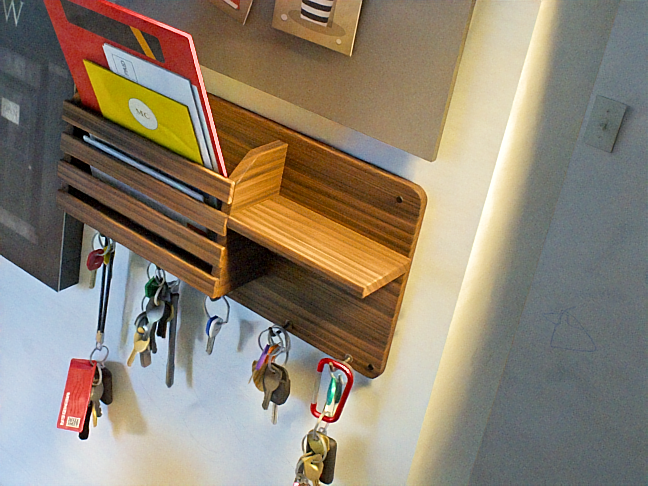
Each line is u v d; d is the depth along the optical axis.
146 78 0.910
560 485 2.522
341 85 0.909
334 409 1.003
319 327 1.000
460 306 0.917
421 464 1.011
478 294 0.943
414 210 0.895
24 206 1.230
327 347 1.000
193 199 0.957
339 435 1.037
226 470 1.163
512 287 1.018
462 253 0.889
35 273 1.249
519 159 0.887
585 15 0.876
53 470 1.397
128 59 0.908
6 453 1.466
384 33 0.867
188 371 1.163
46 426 1.381
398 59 0.865
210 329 1.066
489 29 0.820
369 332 0.961
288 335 1.012
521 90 0.827
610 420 2.390
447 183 0.881
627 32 2.143
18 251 1.261
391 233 0.917
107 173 1.025
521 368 2.511
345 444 1.034
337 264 0.881
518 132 0.859
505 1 0.806
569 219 2.332
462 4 0.814
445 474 1.092
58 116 1.145
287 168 0.977
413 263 0.925
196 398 1.166
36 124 1.175
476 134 0.851
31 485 1.443
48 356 1.337
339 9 0.884
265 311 1.043
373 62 0.882
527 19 0.798
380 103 0.887
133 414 1.250
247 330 1.085
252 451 1.127
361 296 0.857
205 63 1.009
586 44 0.907
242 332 1.091
